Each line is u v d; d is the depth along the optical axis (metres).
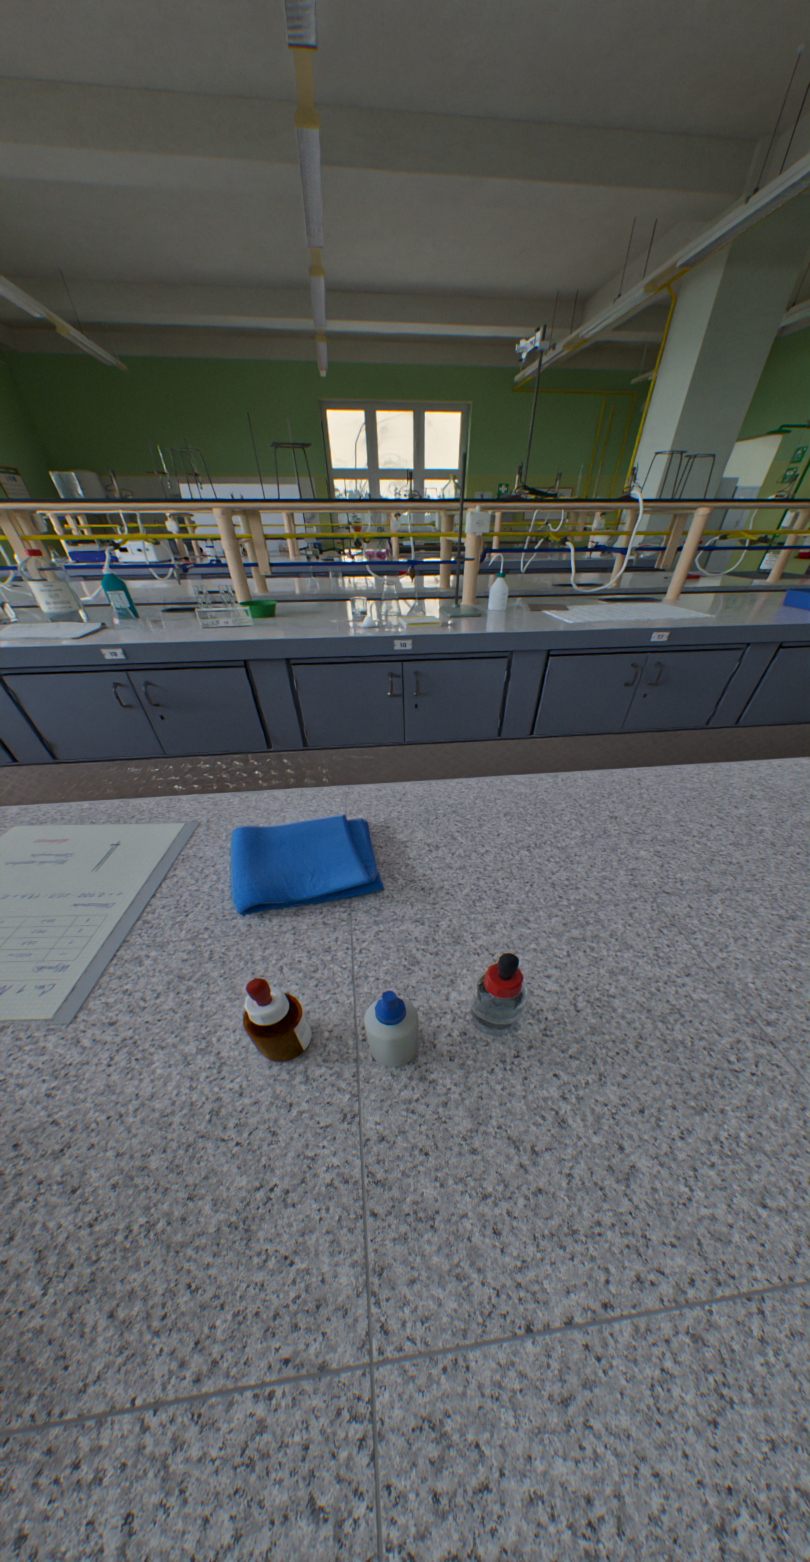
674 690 1.901
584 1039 0.359
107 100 2.783
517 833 0.591
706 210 3.489
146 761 1.835
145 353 6.603
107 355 5.532
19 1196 0.277
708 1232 0.262
